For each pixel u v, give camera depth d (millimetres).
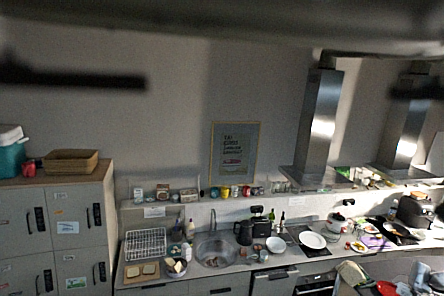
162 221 2773
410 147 2974
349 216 3416
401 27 331
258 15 294
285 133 2807
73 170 2070
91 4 570
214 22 643
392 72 2886
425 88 638
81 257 2174
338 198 3268
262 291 2524
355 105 2906
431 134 3310
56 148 2302
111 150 2421
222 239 2836
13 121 2161
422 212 3201
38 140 2248
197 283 2390
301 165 2777
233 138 2659
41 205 1962
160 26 639
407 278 2547
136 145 2461
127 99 2314
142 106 2363
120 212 2637
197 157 2649
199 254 2739
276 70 2559
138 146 2469
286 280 2537
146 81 480
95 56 2151
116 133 2384
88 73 454
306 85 2673
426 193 3618
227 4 268
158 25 635
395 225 3222
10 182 1916
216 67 2410
